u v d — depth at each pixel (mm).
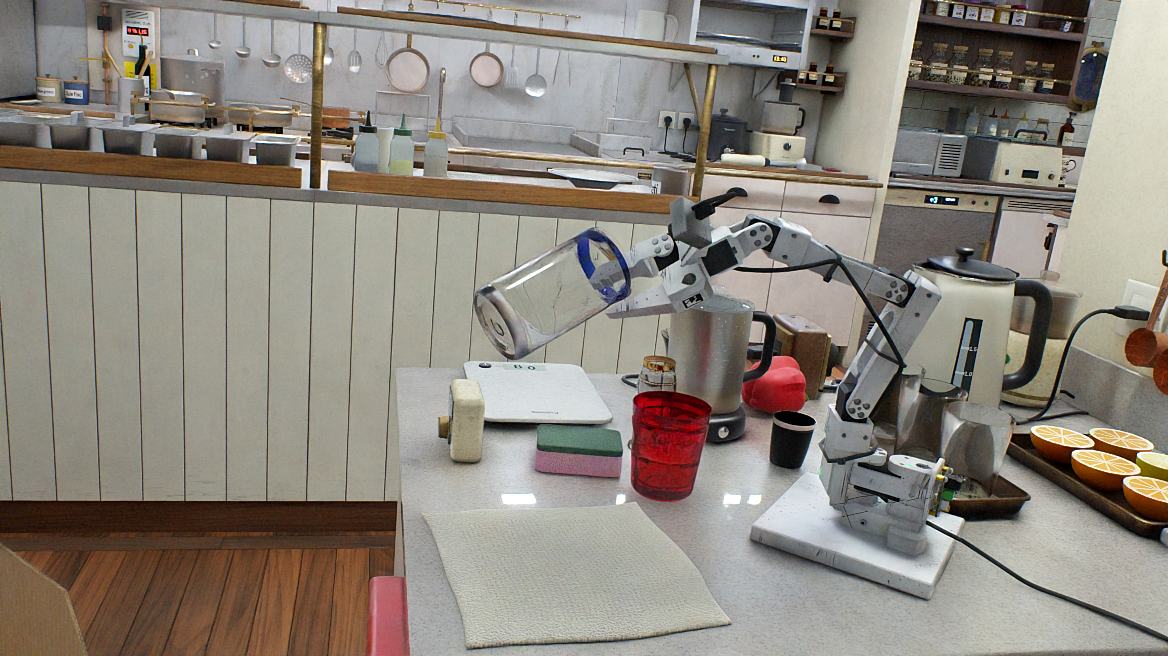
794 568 882
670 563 862
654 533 916
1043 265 4732
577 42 2311
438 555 841
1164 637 821
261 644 2057
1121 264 1403
